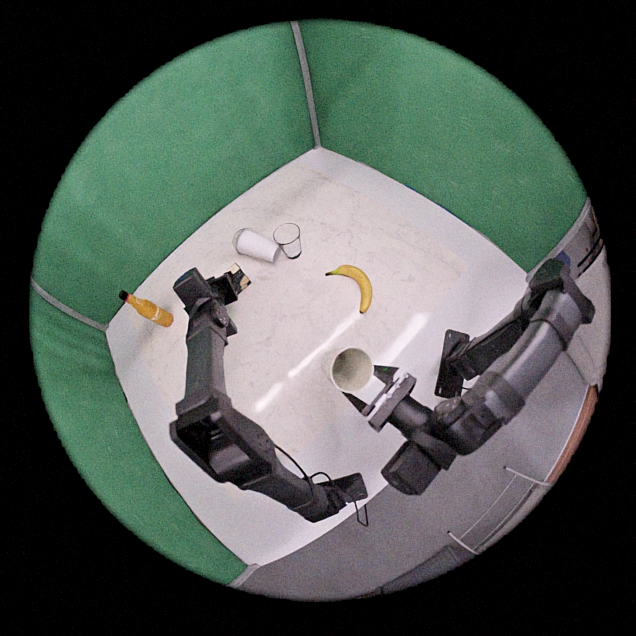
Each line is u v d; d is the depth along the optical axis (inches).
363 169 34.67
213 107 21.43
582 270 54.68
